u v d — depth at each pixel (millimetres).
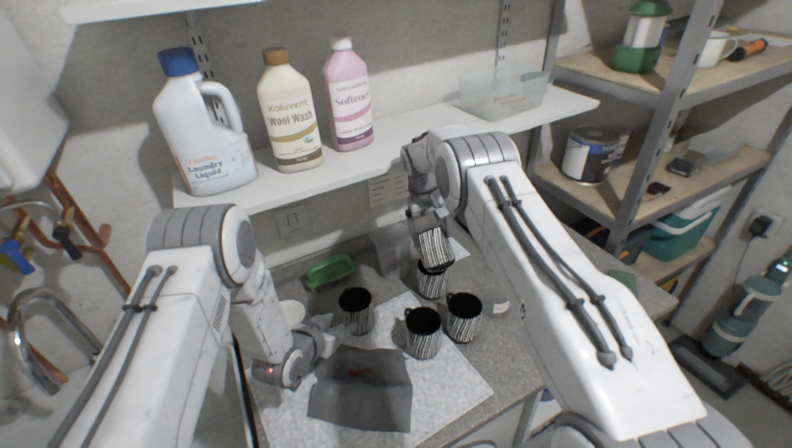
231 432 1121
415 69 979
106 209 814
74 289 870
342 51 733
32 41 628
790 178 1349
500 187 394
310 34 820
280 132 724
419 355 866
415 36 932
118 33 673
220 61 768
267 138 895
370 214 1165
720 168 1296
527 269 321
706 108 1511
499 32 1028
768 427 1536
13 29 583
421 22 921
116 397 256
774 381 1516
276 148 746
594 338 264
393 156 815
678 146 1437
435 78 1020
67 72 669
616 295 289
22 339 658
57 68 660
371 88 950
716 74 960
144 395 256
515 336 927
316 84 882
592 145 1180
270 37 787
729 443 226
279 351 564
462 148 428
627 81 959
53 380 697
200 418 1093
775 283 1438
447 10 935
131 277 918
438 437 752
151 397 255
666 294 1001
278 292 1092
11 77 524
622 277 1017
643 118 1581
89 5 459
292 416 799
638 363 259
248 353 552
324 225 1105
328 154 841
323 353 704
